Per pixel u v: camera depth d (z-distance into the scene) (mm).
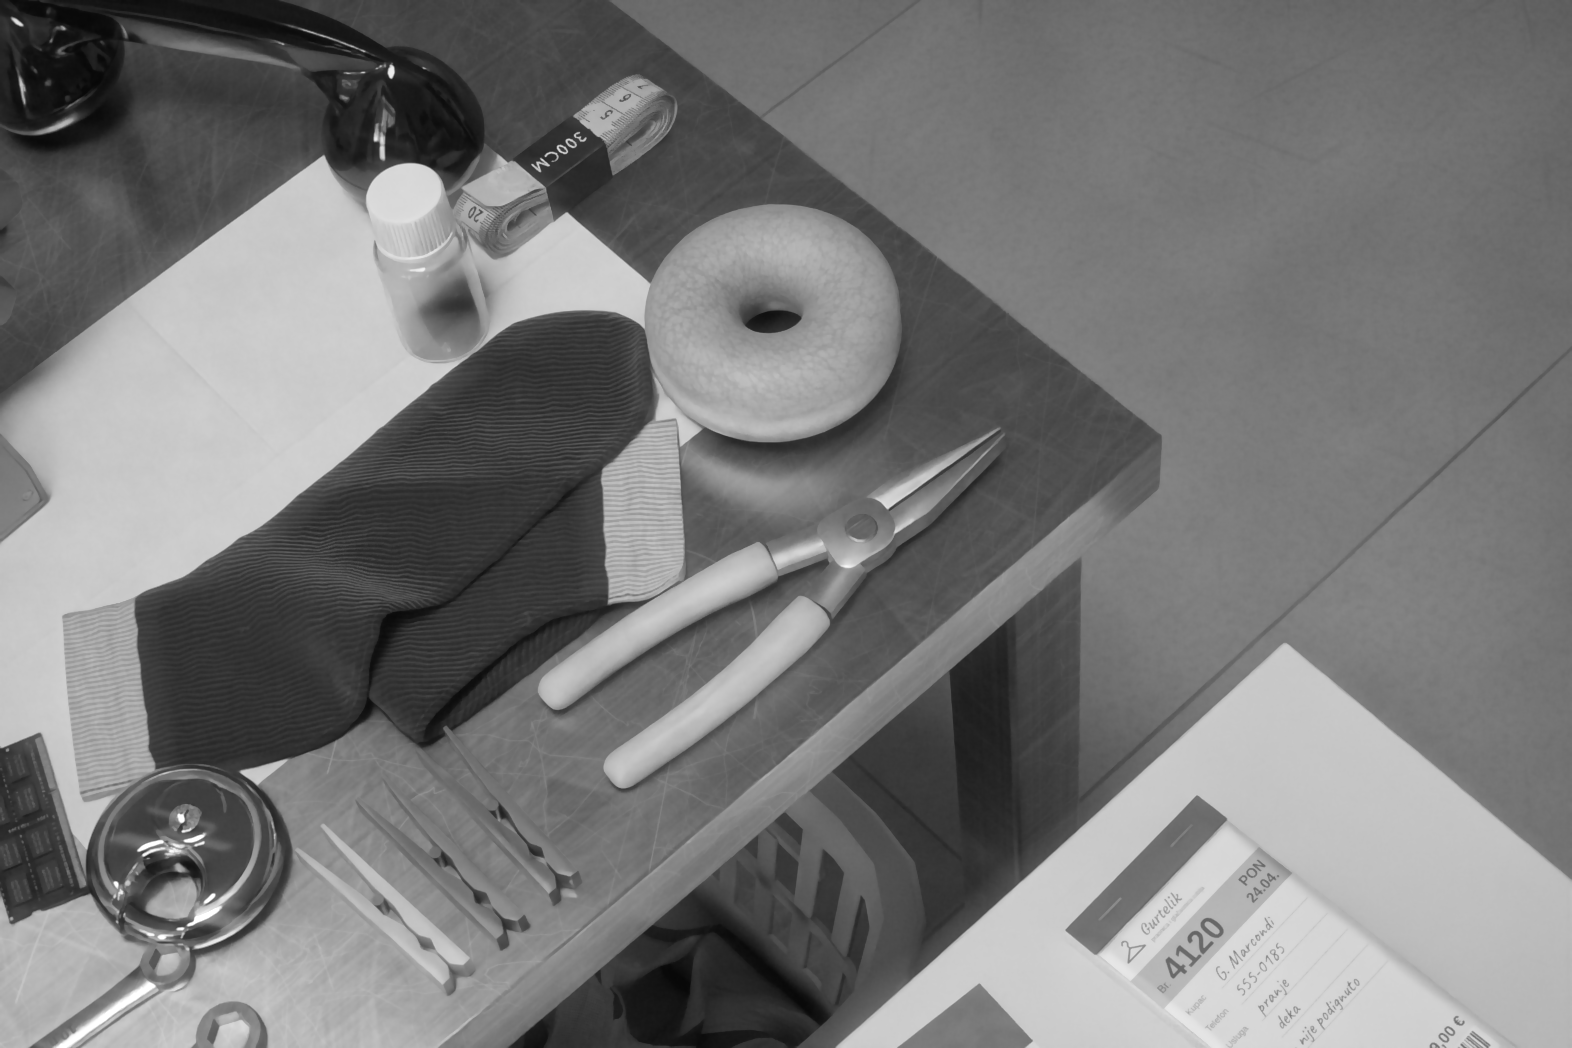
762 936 1564
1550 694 1886
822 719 956
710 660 973
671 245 1073
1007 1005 1011
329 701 971
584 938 926
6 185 969
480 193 1061
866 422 1021
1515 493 1975
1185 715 1903
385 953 923
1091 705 1914
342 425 1041
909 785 1893
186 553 1016
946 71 2235
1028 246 2132
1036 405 1019
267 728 969
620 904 930
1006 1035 1004
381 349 1059
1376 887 1023
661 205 1085
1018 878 1259
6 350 1076
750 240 1021
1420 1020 982
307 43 1045
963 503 999
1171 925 1012
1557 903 1012
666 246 1073
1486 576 1940
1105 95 2207
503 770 956
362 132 1055
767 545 983
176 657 988
